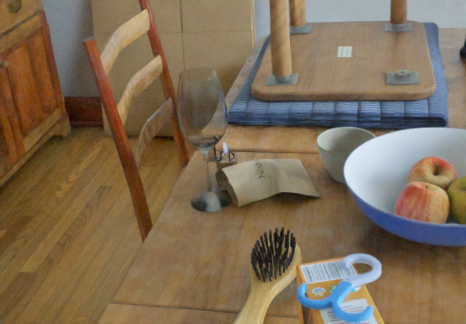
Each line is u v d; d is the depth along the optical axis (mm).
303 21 1743
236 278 975
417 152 1133
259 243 945
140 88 1684
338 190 1165
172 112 1852
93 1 3023
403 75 1407
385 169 1114
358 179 1070
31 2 2883
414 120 1333
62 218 2605
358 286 701
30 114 2904
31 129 2924
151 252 1048
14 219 2626
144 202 1562
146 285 977
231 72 2982
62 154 3089
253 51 1821
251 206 1142
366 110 1354
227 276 981
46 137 3061
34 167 2998
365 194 1057
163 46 3014
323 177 1208
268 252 923
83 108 3314
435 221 972
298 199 1150
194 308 928
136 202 1554
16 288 2243
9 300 2190
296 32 1746
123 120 1522
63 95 3174
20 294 2213
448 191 1006
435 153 1130
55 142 3207
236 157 1301
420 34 1663
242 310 863
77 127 3338
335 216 1095
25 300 2184
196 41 2975
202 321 898
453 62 1636
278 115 1390
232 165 1214
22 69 2833
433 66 1532
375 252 1003
